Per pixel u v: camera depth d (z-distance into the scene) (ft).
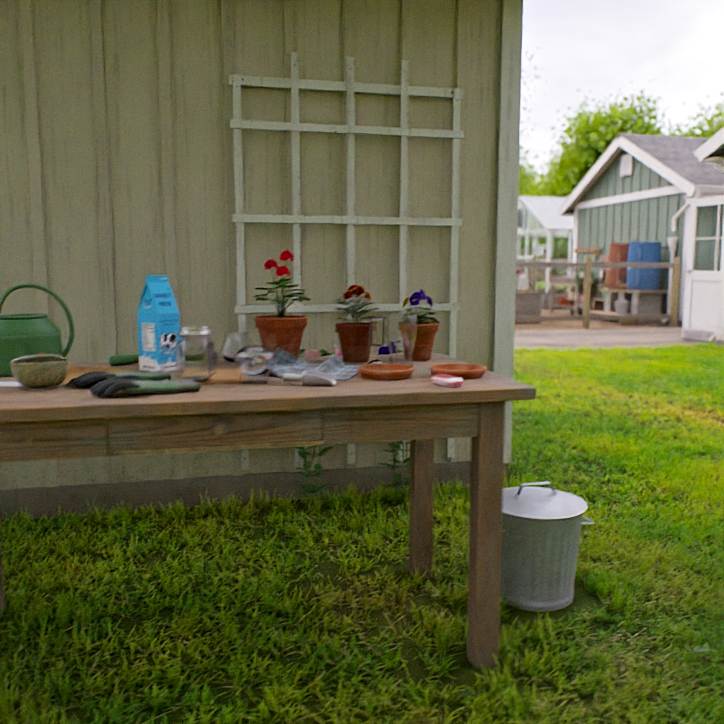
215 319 9.836
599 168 49.225
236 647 6.317
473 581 5.975
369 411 5.533
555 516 6.816
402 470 10.308
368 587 7.523
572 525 6.914
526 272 62.771
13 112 8.949
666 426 15.250
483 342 10.782
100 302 9.468
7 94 8.909
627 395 18.591
